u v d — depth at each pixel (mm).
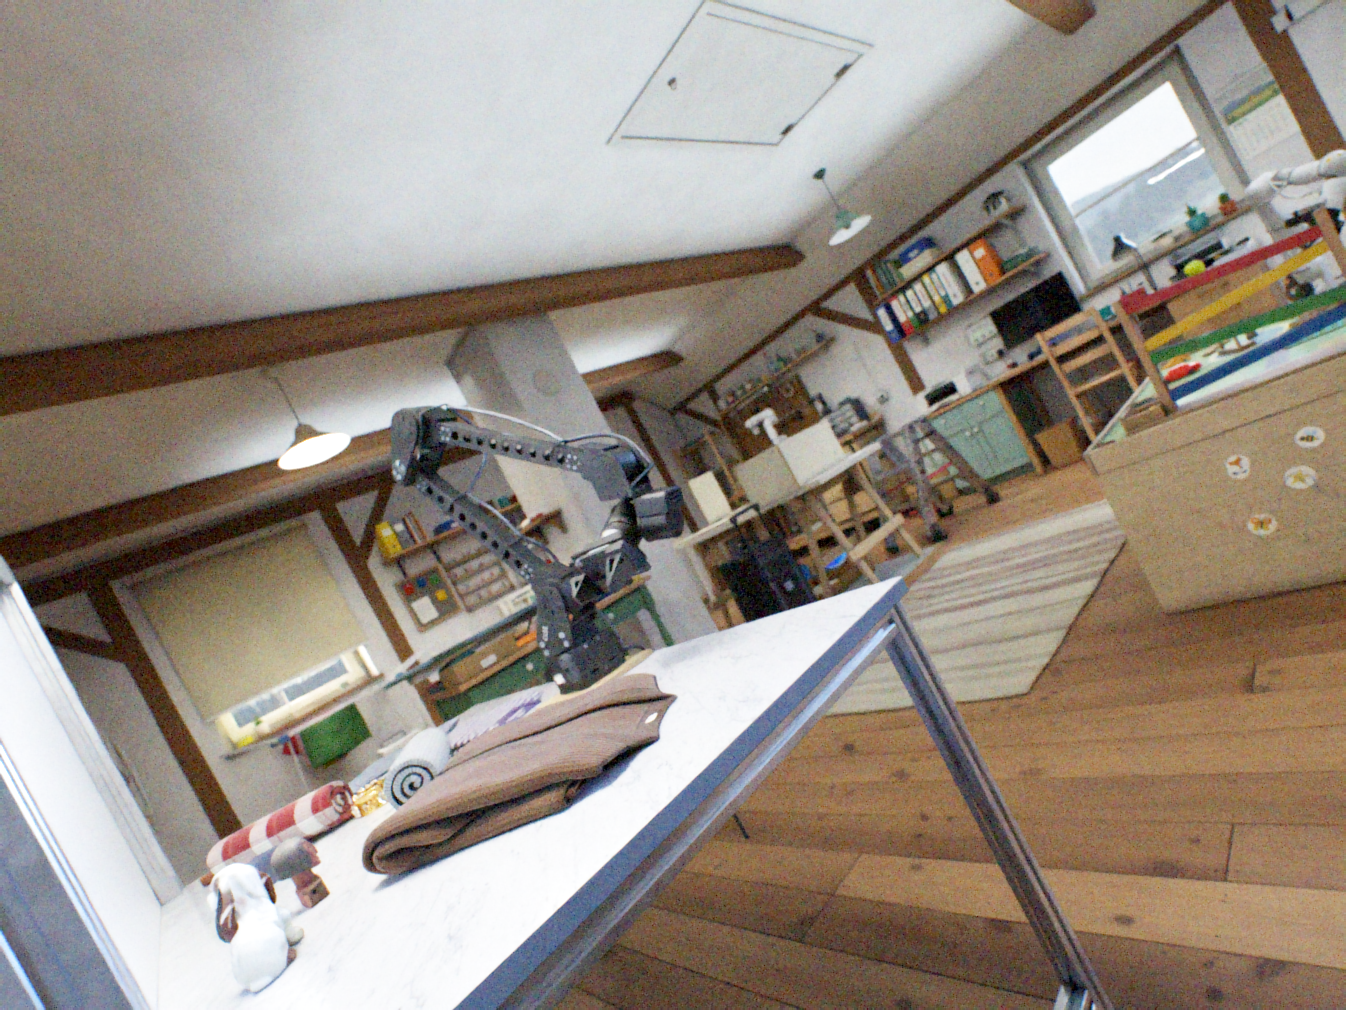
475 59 2001
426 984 394
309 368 3275
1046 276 4604
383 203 2409
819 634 696
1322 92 3426
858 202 4912
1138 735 1446
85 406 2616
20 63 1380
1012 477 4892
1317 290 2605
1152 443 1745
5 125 1480
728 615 4722
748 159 3558
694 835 493
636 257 4051
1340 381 1455
